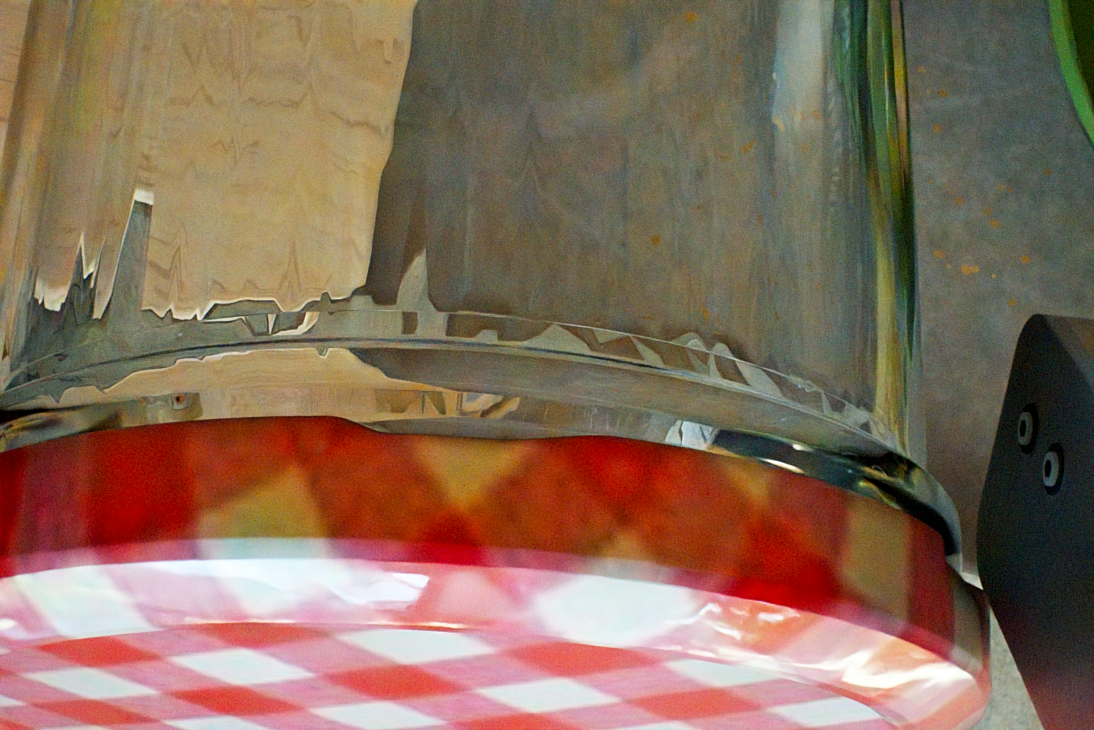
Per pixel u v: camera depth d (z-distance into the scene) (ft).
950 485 1.244
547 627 0.366
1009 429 0.455
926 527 0.410
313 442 0.361
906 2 1.228
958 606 0.417
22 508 0.379
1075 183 1.246
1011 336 1.245
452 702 0.432
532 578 0.357
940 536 0.415
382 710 0.442
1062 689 0.403
